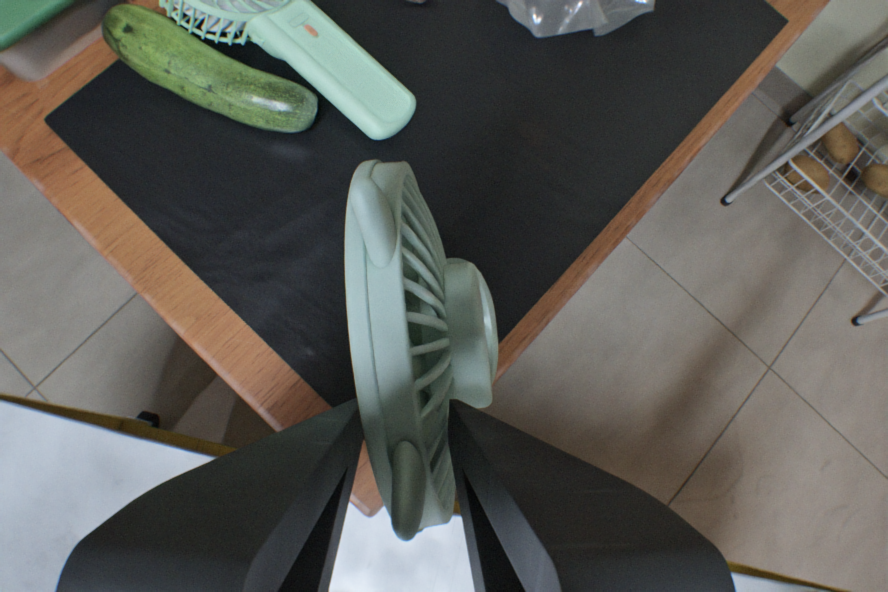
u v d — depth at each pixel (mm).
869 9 1168
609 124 527
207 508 80
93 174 467
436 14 533
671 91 542
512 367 1247
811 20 586
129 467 502
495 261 487
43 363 1143
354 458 133
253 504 82
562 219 502
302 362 452
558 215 502
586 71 537
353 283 127
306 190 482
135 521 74
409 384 126
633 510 83
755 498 1242
